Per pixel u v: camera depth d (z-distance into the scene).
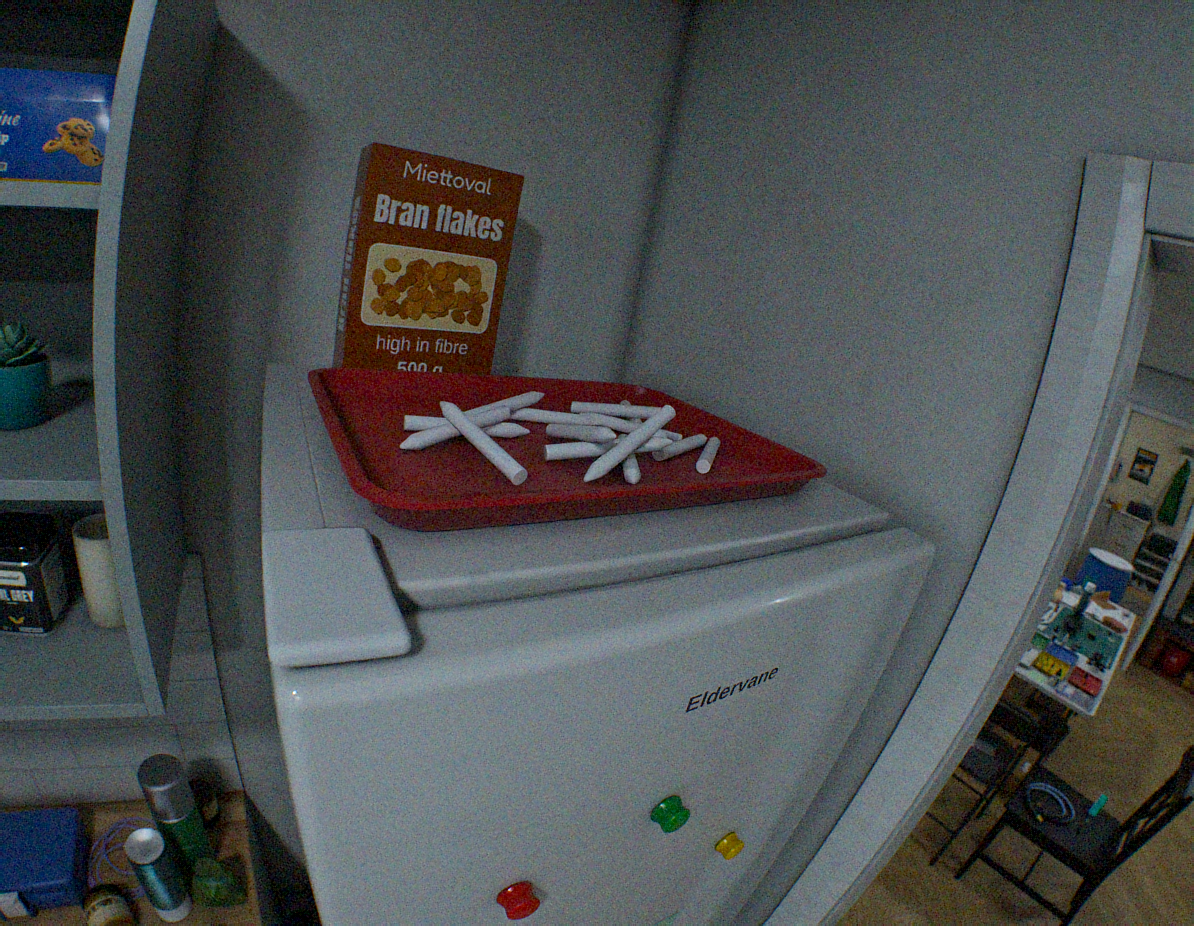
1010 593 0.436
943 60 0.480
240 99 0.553
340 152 0.644
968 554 0.485
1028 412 0.439
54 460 0.363
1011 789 2.070
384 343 0.615
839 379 0.624
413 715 0.219
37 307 0.481
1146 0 0.294
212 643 0.741
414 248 0.599
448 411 0.461
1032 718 1.582
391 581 0.270
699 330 0.826
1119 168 0.340
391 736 0.216
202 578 0.704
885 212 0.564
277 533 0.263
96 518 0.492
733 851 0.447
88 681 0.404
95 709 0.384
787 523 0.456
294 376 0.595
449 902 0.281
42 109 0.323
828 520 0.480
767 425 0.716
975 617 0.462
